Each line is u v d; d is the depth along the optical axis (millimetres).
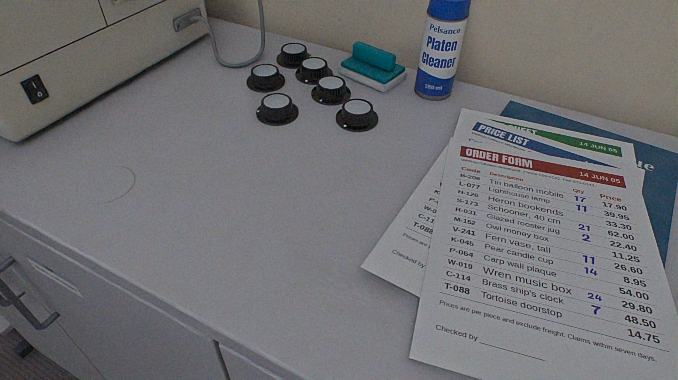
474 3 622
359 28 733
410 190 485
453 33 551
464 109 590
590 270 399
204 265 408
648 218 447
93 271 441
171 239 430
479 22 635
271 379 373
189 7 684
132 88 632
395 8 682
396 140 551
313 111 595
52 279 544
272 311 375
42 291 629
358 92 632
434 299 375
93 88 583
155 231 438
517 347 344
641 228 437
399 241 421
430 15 550
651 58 561
